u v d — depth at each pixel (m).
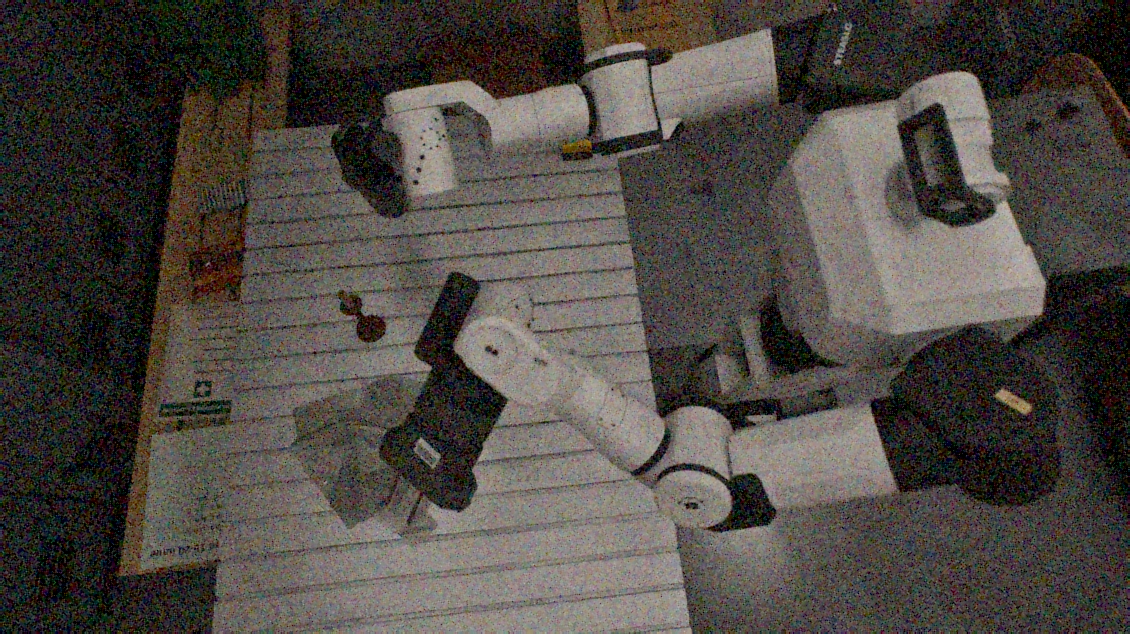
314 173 1.399
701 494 0.623
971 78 0.530
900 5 0.660
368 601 1.094
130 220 1.937
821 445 0.605
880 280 0.595
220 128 1.787
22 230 1.520
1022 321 0.596
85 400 1.541
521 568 1.115
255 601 1.093
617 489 1.164
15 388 1.348
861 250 0.613
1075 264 0.577
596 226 1.357
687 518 0.647
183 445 1.472
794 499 0.625
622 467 0.673
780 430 0.642
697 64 0.752
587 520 1.155
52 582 1.675
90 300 1.729
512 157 1.417
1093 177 0.606
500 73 2.210
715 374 1.272
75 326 1.664
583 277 1.314
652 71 0.774
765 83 0.733
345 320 1.278
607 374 1.241
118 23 1.966
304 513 1.146
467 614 1.088
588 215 1.366
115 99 1.917
